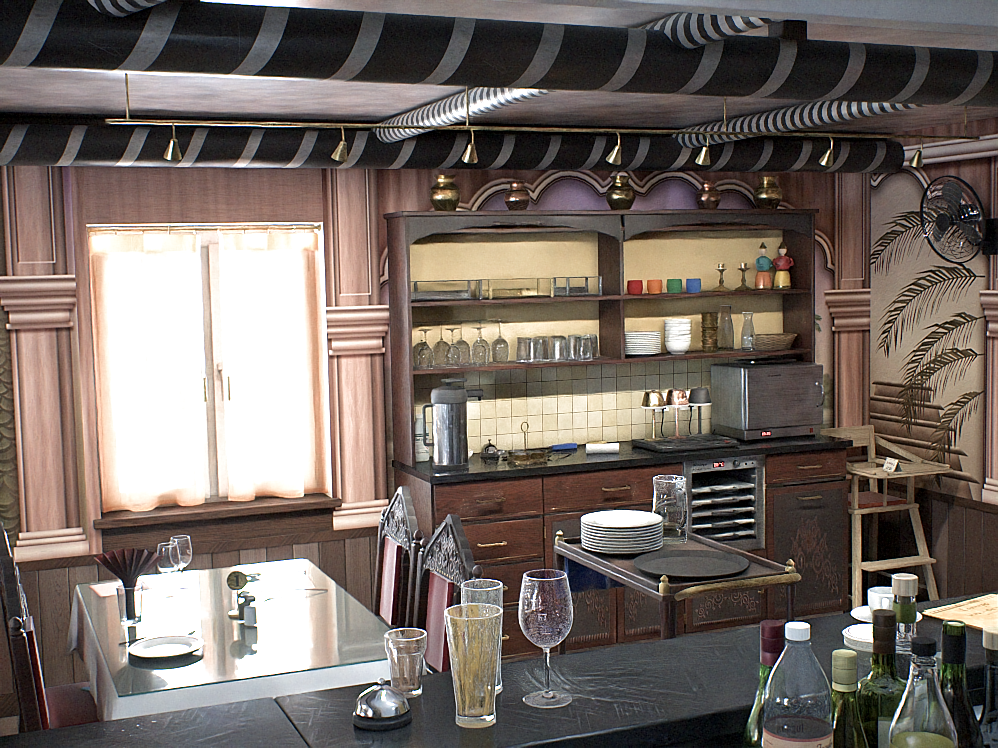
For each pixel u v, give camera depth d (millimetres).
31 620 3329
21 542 5084
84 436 5144
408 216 5304
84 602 3887
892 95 3355
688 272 6076
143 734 1832
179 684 3113
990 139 5705
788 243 6214
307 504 5461
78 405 5127
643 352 5959
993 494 5804
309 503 5464
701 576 3822
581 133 5717
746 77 3139
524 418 5814
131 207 5147
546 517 5352
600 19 3178
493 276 5710
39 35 2462
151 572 5280
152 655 3279
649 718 1851
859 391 6537
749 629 2283
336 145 5132
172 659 3315
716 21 2857
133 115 4911
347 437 5550
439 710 1903
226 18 2610
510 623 5326
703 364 6142
